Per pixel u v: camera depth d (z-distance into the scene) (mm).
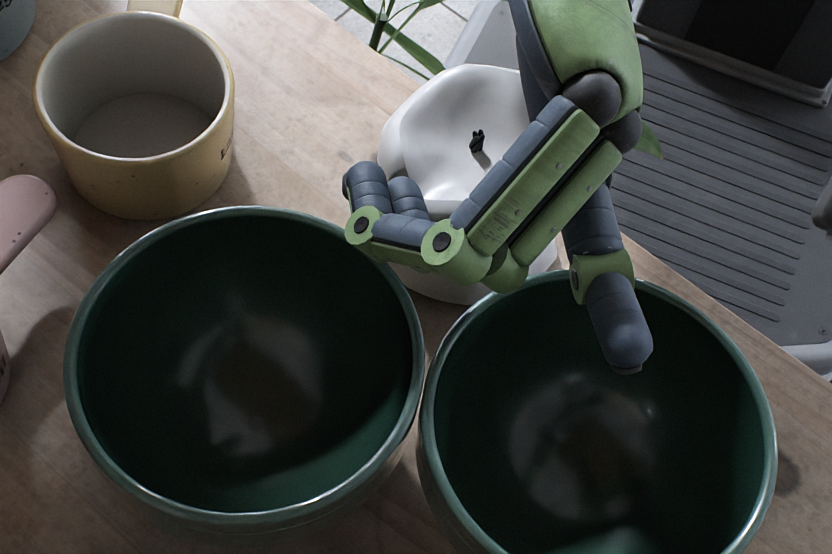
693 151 1334
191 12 526
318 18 531
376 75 518
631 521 412
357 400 417
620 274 358
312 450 416
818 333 1232
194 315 423
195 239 401
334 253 406
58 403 429
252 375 431
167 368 418
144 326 410
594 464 428
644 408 425
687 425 414
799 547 429
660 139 1338
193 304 421
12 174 476
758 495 362
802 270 1269
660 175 1315
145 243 386
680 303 392
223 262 416
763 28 1330
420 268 354
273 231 406
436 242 342
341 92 512
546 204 352
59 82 457
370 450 396
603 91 332
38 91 437
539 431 430
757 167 1332
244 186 483
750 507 365
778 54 1353
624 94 342
